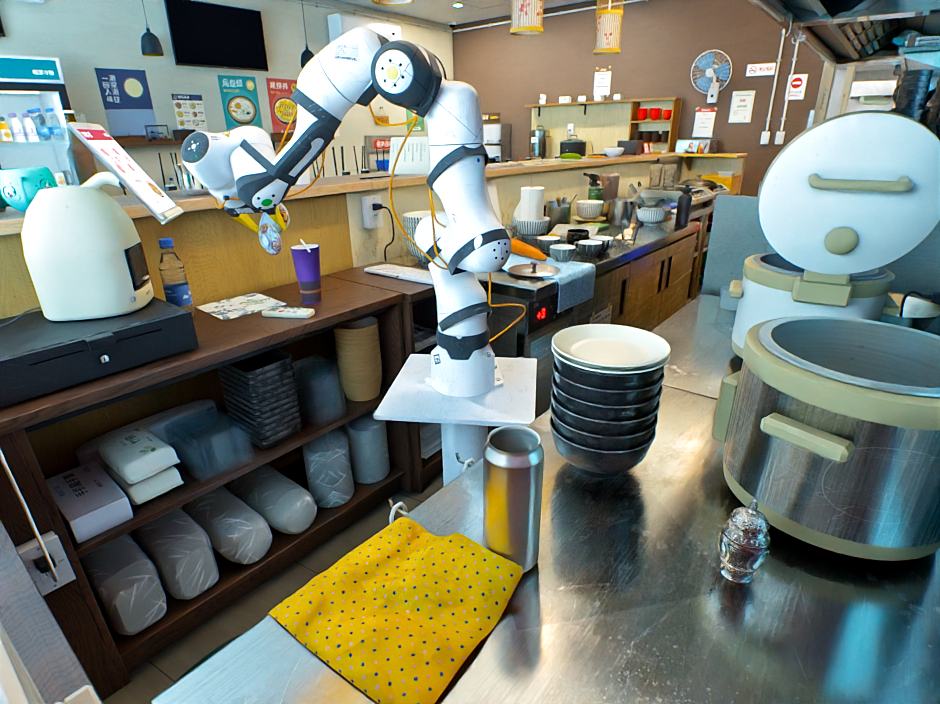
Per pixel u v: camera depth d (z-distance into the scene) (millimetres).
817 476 572
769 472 620
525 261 2085
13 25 3881
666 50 5778
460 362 1150
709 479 759
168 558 1365
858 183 766
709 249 1605
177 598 1414
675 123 5856
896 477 531
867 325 697
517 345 2281
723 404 737
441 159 989
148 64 4653
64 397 1042
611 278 2211
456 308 1104
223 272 1657
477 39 7205
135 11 4472
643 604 558
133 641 1310
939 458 515
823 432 552
